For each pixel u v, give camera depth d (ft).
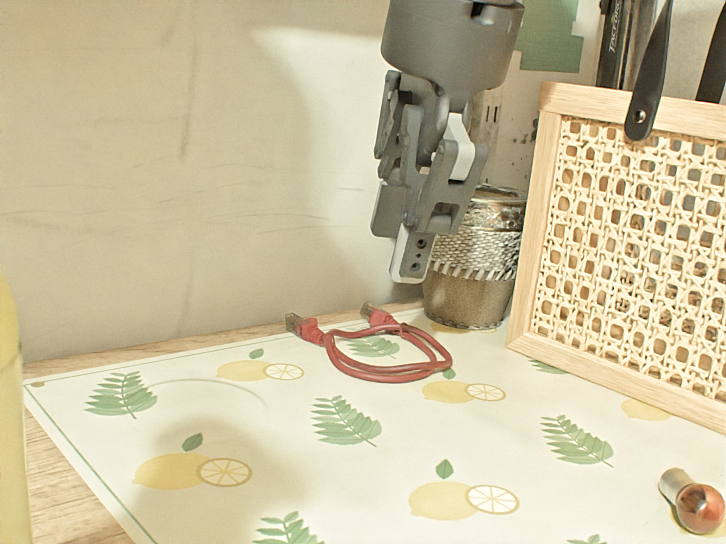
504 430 1.413
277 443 1.279
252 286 1.862
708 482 1.276
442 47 1.306
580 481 1.250
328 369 1.612
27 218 1.458
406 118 1.424
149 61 1.540
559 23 2.364
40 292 1.514
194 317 1.775
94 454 1.172
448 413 1.462
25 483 0.476
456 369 1.685
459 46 1.303
